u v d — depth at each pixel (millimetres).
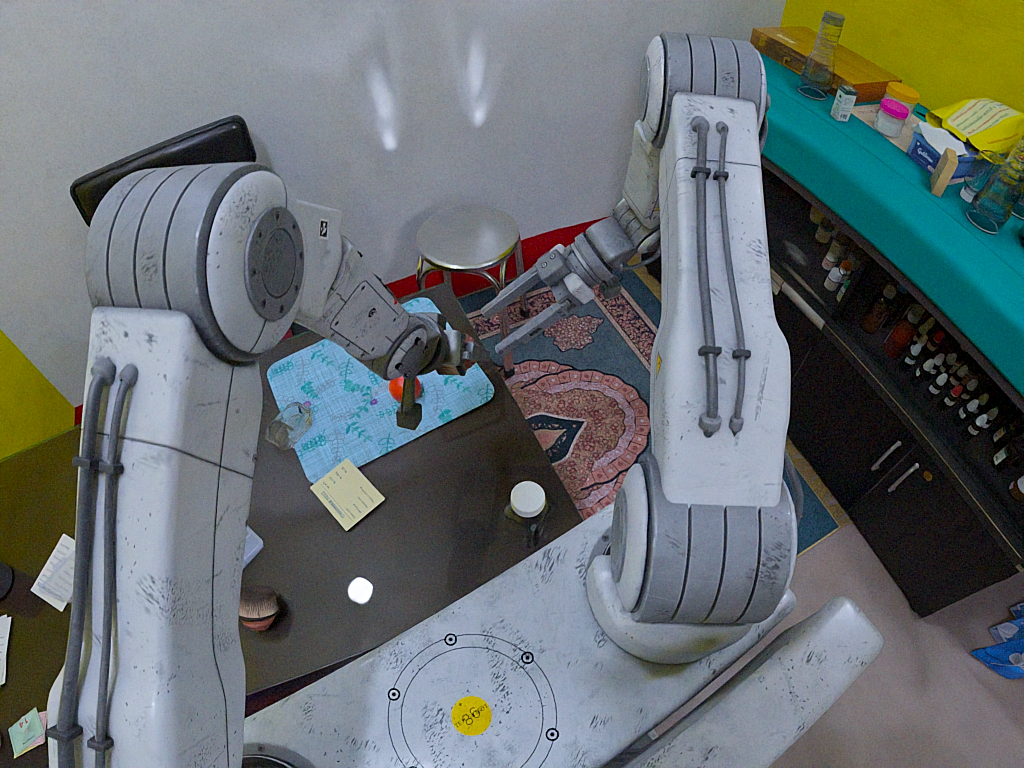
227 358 237
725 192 338
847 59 1415
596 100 1772
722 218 331
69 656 189
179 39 1086
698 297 326
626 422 1844
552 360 2006
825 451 1592
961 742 1176
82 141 1136
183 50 1111
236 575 255
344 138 1510
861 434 1422
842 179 1158
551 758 356
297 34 1221
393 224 1819
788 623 1433
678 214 343
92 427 201
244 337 232
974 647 1319
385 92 1457
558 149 1870
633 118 1892
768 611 306
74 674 188
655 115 375
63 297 1411
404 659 402
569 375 1965
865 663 312
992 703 1224
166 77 1139
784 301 1549
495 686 389
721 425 307
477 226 1699
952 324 1023
